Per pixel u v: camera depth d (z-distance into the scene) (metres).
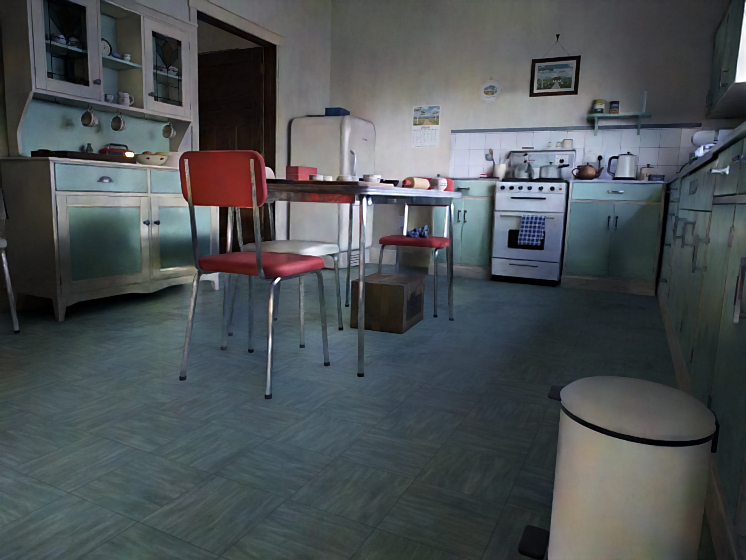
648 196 4.161
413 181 2.443
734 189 1.325
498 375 2.185
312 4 5.421
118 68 3.413
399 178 5.617
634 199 4.207
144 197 3.251
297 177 2.670
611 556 0.879
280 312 3.226
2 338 2.496
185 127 3.810
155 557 1.038
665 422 0.839
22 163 2.813
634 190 4.200
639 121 4.489
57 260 2.796
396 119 5.555
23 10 2.740
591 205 4.353
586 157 4.766
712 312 1.483
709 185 1.846
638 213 4.208
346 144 4.934
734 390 1.100
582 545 0.912
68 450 1.451
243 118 5.167
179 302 3.426
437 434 1.620
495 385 2.065
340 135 4.949
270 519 1.171
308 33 5.405
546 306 3.666
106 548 1.060
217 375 2.082
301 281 2.469
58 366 2.129
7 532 1.100
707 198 1.864
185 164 1.863
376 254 5.820
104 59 3.187
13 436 1.522
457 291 4.157
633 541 0.861
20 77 2.814
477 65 5.123
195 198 1.888
